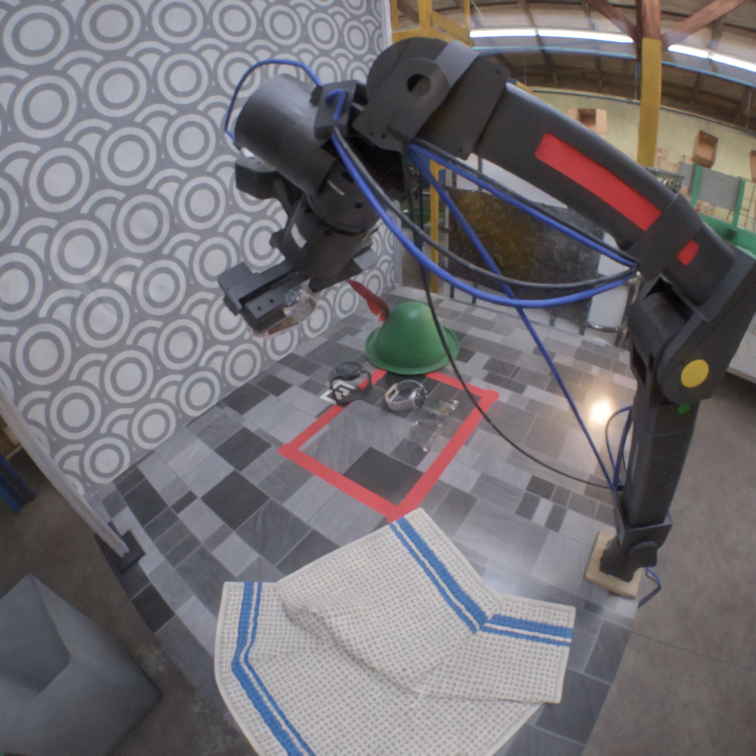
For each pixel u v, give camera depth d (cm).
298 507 56.5
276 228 76.3
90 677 50.5
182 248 59.9
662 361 20.6
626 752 52.7
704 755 41.9
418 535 51.3
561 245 126.3
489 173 138.4
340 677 35.0
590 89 459.8
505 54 456.1
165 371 65.6
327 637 38.3
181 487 59.7
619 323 133.9
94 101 34.6
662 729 54.3
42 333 42.6
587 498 53.3
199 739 65.1
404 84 15.1
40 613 63.3
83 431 53.2
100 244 46.5
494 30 356.2
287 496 58.3
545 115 15.1
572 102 493.9
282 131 18.4
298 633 39.3
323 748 27.5
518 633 37.8
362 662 35.6
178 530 52.4
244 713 30.4
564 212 118.7
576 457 60.6
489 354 88.2
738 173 369.0
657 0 143.0
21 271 36.5
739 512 106.4
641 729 56.8
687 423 23.8
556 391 75.6
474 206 148.7
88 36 27.5
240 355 80.6
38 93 26.7
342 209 21.6
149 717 67.4
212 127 53.9
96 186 41.9
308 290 37.5
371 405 75.6
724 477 122.8
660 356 21.2
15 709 40.6
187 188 55.7
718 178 158.8
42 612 64.0
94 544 117.5
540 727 27.4
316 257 26.1
